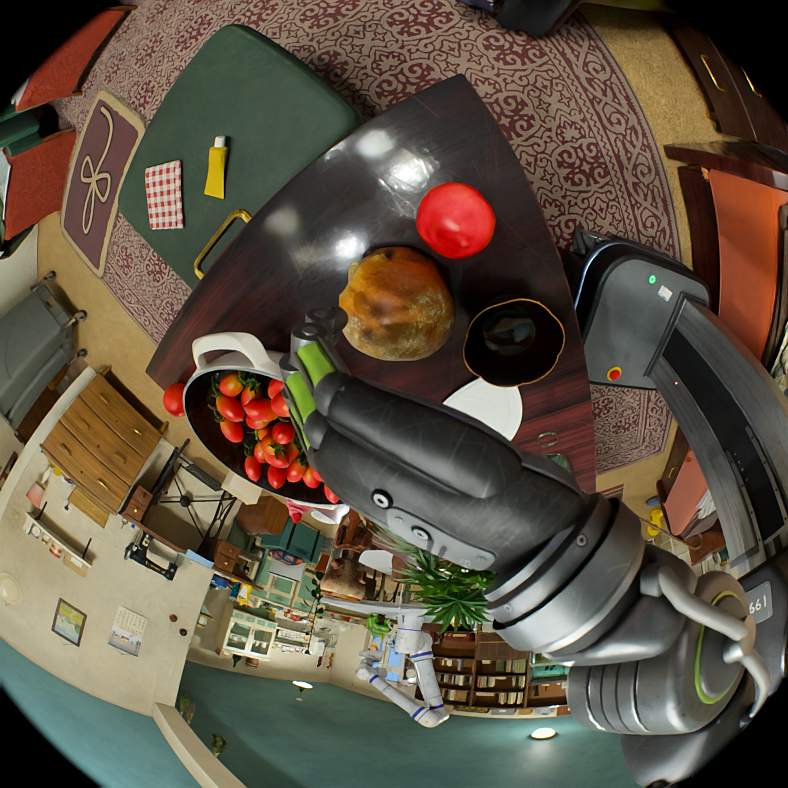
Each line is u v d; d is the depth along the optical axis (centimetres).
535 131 44.4
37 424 164.4
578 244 57.0
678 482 97.6
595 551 6.1
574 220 58.7
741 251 24.0
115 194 58.7
